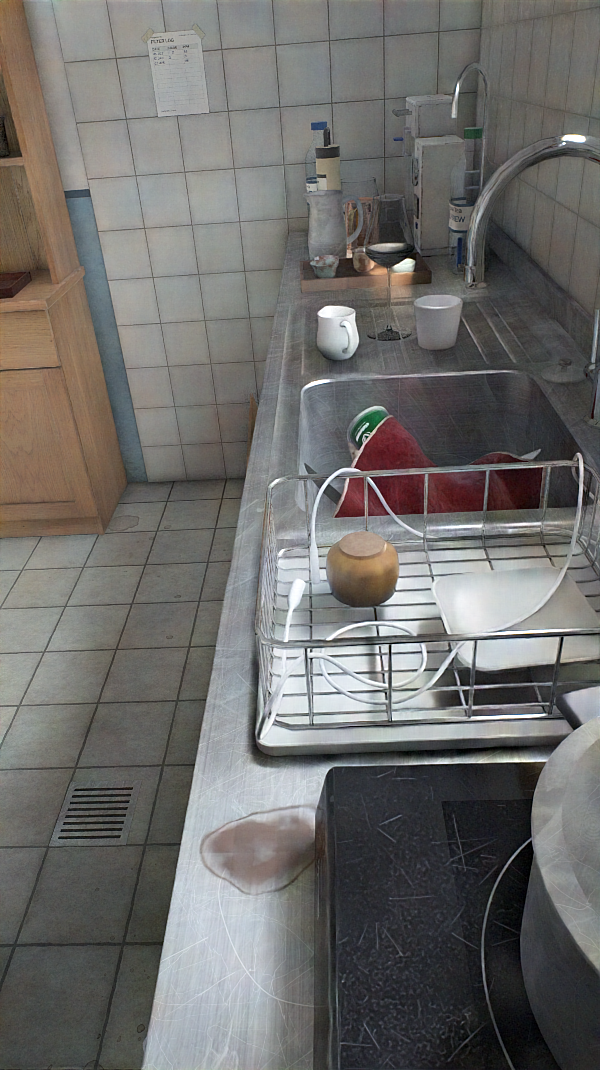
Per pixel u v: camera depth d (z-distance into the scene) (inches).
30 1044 47.52
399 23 79.93
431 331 51.44
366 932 15.40
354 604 27.17
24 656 79.59
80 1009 49.09
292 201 89.75
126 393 103.98
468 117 84.51
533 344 51.90
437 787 18.30
